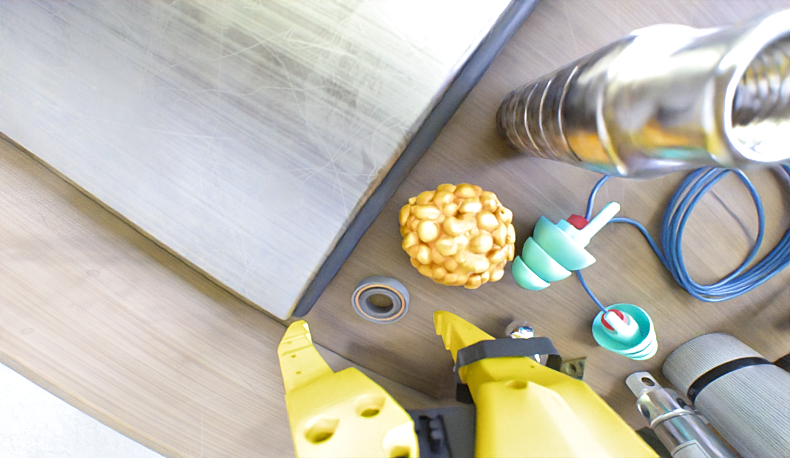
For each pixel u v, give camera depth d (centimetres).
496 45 6.7
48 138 8.6
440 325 11.2
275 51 6.5
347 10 5.9
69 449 7.7
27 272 9.4
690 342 13.3
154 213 9.3
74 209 13.2
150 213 9.4
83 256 11.6
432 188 11.8
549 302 13.4
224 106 7.3
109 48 6.9
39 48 7.1
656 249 11.2
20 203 11.3
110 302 10.8
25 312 8.4
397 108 6.9
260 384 12.2
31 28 6.8
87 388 8.0
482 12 5.6
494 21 5.7
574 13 8.2
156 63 6.9
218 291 15.4
